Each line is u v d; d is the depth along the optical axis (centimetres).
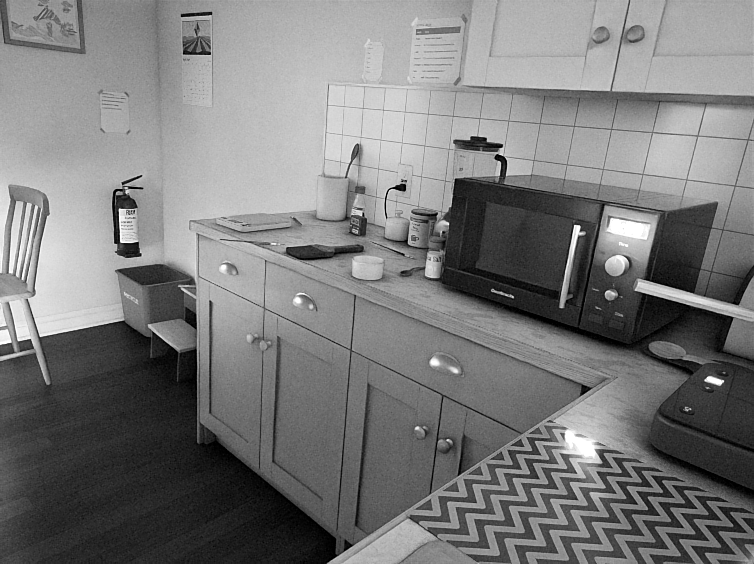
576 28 130.8
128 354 304.1
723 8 111.4
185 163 322.3
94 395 261.5
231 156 289.7
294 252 168.3
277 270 176.2
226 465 219.9
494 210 136.5
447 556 59.3
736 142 139.4
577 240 118.8
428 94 199.3
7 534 179.3
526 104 174.8
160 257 356.5
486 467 75.0
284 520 193.9
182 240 338.9
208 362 215.8
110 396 261.8
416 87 201.9
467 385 131.8
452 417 136.5
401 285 150.5
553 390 116.7
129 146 325.6
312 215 234.2
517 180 147.4
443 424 138.9
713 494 74.2
